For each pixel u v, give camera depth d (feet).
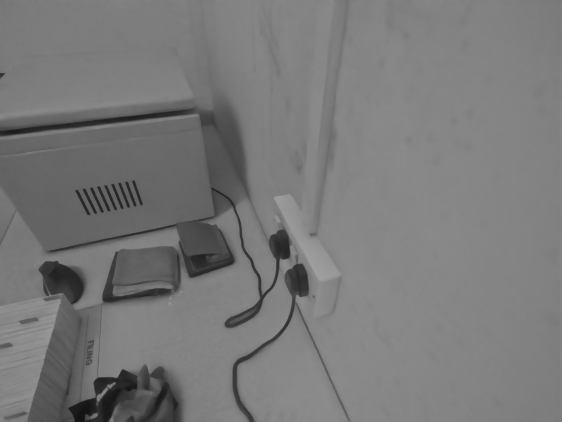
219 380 1.690
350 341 1.344
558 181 0.471
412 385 0.958
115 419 1.512
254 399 1.619
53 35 3.170
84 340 1.863
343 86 0.983
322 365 1.752
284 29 1.339
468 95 0.582
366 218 1.012
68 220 2.267
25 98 1.937
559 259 0.492
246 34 1.914
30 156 1.923
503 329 0.613
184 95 2.007
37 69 2.399
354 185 1.042
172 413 1.492
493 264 0.604
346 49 0.927
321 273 1.290
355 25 0.863
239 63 2.239
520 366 0.596
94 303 2.058
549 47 0.449
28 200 2.086
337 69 0.984
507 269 0.579
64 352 1.698
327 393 1.642
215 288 2.148
